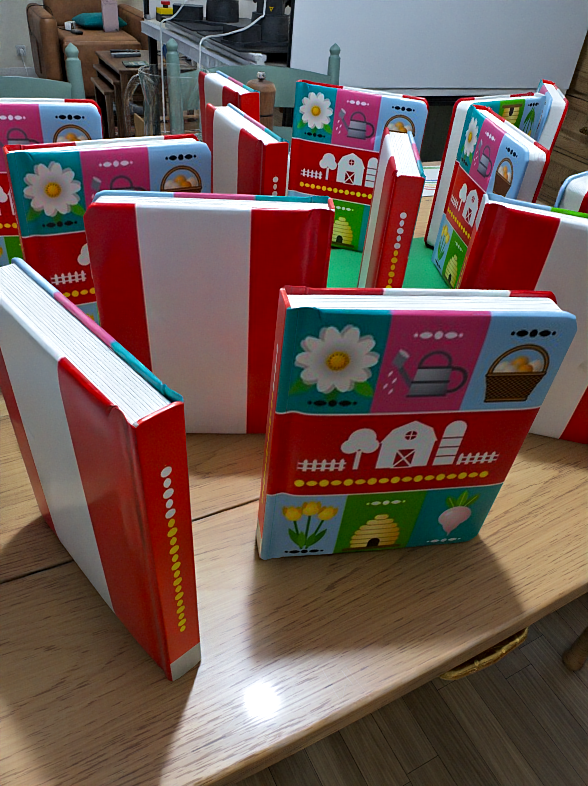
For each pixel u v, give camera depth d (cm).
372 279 51.1
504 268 44.3
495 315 29.7
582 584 41.4
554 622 121.3
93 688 32.7
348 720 34.0
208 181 50.6
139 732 31.1
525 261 43.5
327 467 34.9
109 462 23.6
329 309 28.0
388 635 37.0
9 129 54.3
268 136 51.5
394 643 36.6
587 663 114.4
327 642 36.3
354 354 29.6
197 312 41.8
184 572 28.0
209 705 32.6
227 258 39.2
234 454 48.4
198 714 32.2
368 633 37.0
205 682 33.6
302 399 31.4
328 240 39.2
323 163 73.9
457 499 39.2
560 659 114.8
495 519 45.3
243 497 44.9
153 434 21.4
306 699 33.4
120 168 45.9
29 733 30.5
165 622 29.1
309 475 35.2
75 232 47.2
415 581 40.3
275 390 31.4
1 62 449.7
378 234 49.5
